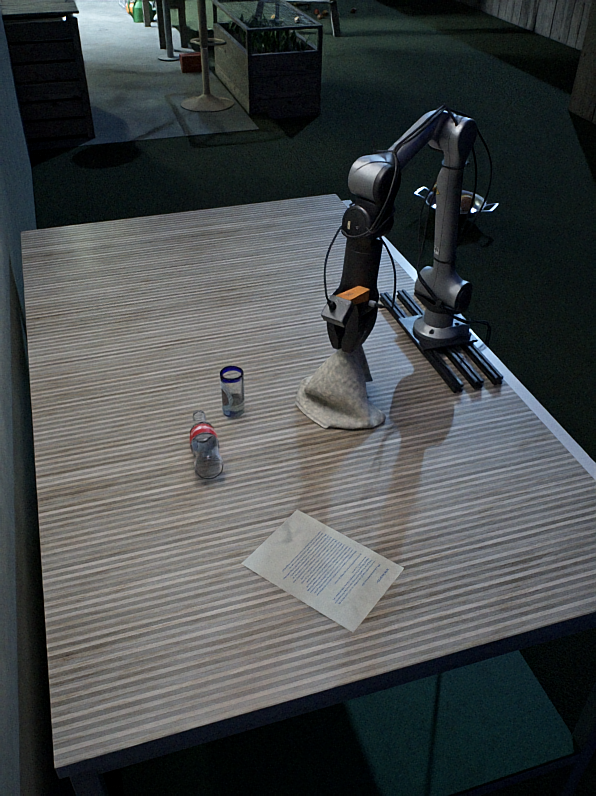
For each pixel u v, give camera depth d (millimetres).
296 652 1058
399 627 1092
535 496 1306
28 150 4564
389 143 5038
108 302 1820
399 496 1304
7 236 2149
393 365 1618
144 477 1337
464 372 1584
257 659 1048
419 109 5639
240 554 1198
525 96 5926
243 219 2204
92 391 1537
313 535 1230
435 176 4575
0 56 3425
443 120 1353
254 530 1239
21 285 2318
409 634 1082
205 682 1020
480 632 1086
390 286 1893
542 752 1455
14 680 1039
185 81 6001
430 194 4090
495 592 1142
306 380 1526
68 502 1287
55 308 1796
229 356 1641
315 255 2025
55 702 995
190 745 1010
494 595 1138
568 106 5725
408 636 1080
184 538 1224
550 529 1245
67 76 4667
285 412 1487
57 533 1231
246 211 2250
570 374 2941
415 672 1059
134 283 1896
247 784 1403
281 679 1024
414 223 4037
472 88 6094
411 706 1529
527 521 1259
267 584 1151
